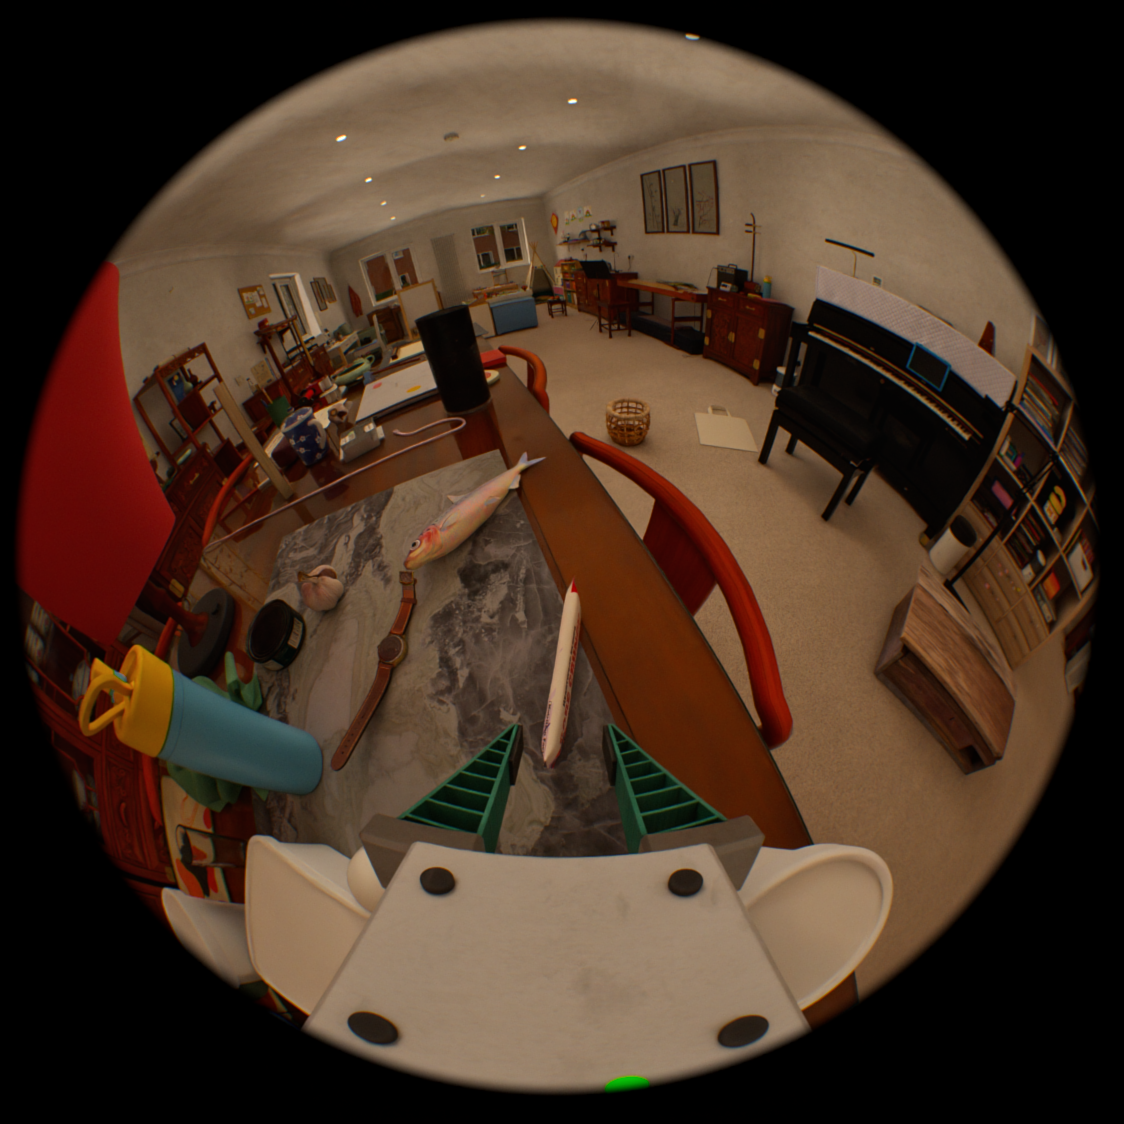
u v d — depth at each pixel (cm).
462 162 166.0
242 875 11.5
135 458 14.5
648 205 235.5
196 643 28.7
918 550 111.4
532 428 52.1
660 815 7.2
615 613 29.8
